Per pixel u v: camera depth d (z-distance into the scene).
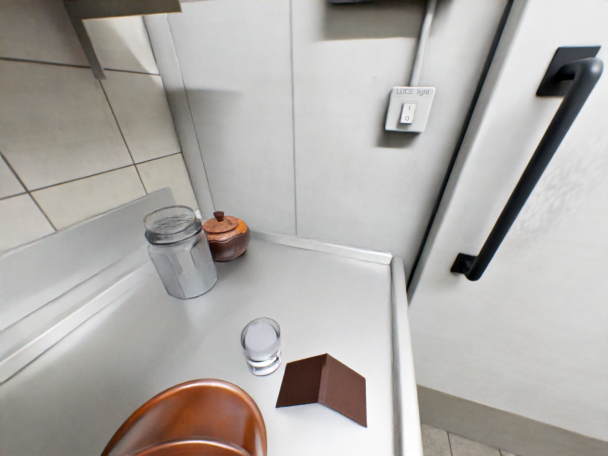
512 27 0.328
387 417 0.283
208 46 0.502
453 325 0.632
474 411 0.816
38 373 0.318
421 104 0.423
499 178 0.414
